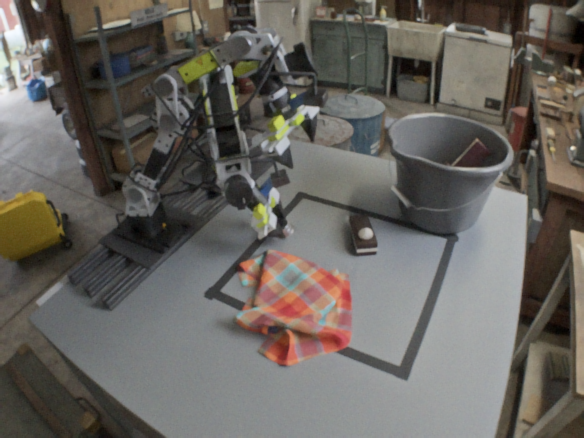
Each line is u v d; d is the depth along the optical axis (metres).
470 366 0.689
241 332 0.809
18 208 2.083
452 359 0.709
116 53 2.492
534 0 3.337
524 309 1.691
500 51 3.291
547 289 1.603
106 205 2.924
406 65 4.660
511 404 1.423
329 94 4.583
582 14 2.035
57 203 3.015
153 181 0.912
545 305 1.302
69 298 0.901
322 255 0.987
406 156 0.882
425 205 0.960
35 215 2.181
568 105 1.943
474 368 0.684
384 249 0.989
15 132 4.750
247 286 0.915
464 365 0.693
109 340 0.796
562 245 1.450
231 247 1.033
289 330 0.762
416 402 0.644
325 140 2.183
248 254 1.007
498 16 3.667
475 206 0.929
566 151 1.455
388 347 0.752
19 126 4.948
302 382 0.703
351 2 4.429
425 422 0.609
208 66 0.729
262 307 0.831
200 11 3.330
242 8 5.346
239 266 0.963
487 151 0.979
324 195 1.203
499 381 0.649
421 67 4.569
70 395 1.079
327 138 2.195
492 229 1.019
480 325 0.766
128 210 0.973
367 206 1.144
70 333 0.809
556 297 1.246
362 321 0.811
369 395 0.669
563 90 2.186
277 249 1.016
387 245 1.000
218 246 1.040
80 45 2.396
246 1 5.148
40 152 3.977
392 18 4.138
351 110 2.514
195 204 1.186
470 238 0.997
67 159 3.713
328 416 0.641
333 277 0.884
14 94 6.927
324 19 4.238
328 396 0.675
